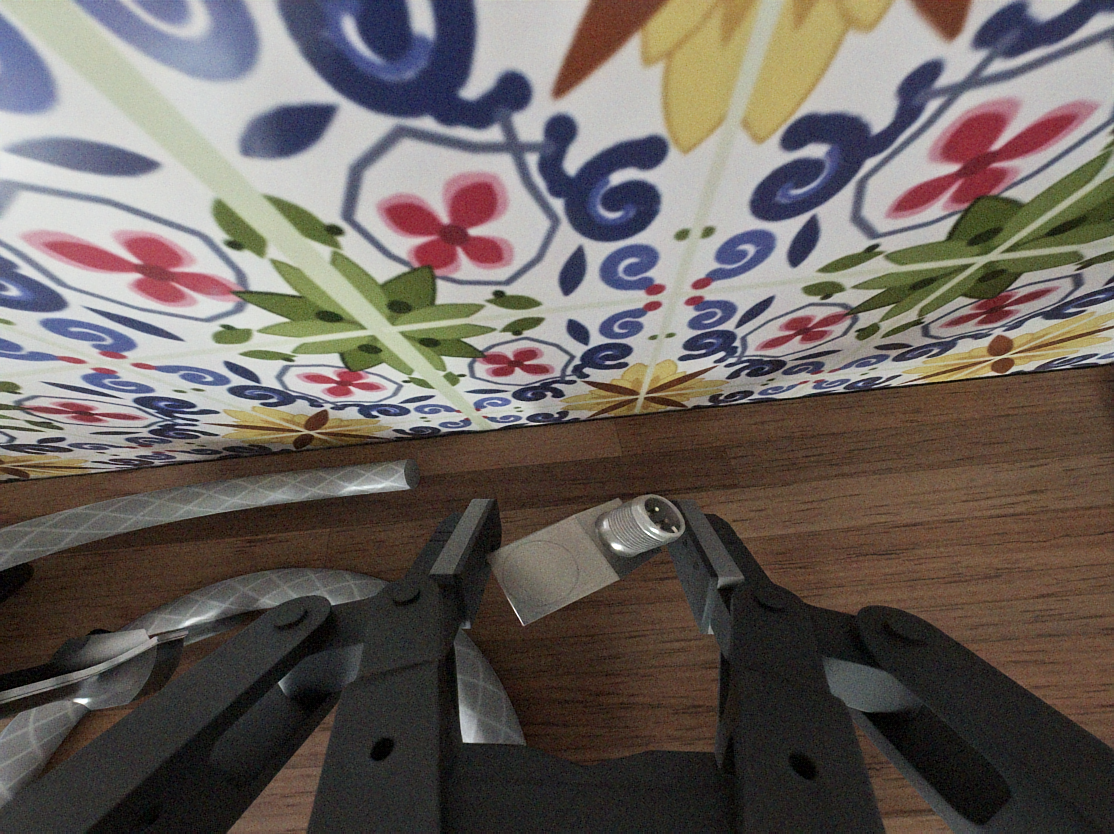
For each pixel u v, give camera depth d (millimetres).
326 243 56
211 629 111
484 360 97
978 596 115
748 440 146
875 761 99
